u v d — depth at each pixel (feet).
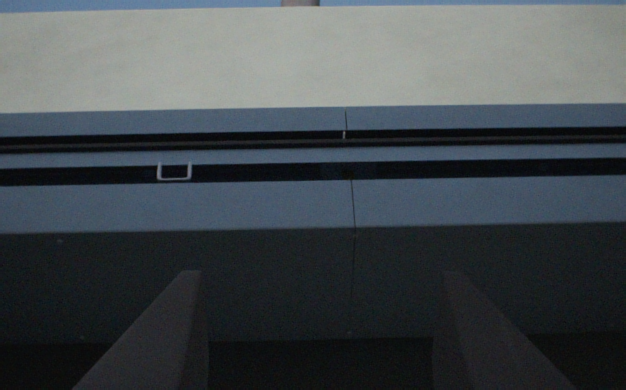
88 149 6.416
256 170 6.514
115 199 6.088
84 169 6.516
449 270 6.236
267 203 6.075
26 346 6.997
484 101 8.325
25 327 6.485
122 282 6.219
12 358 6.930
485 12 9.105
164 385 0.230
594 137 6.495
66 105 8.263
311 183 6.184
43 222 5.964
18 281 6.187
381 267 6.197
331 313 6.475
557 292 6.411
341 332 6.608
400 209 6.051
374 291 6.345
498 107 6.642
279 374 6.871
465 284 0.274
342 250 6.085
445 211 6.043
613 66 8.635
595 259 6.214
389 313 6.494
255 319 6.493
